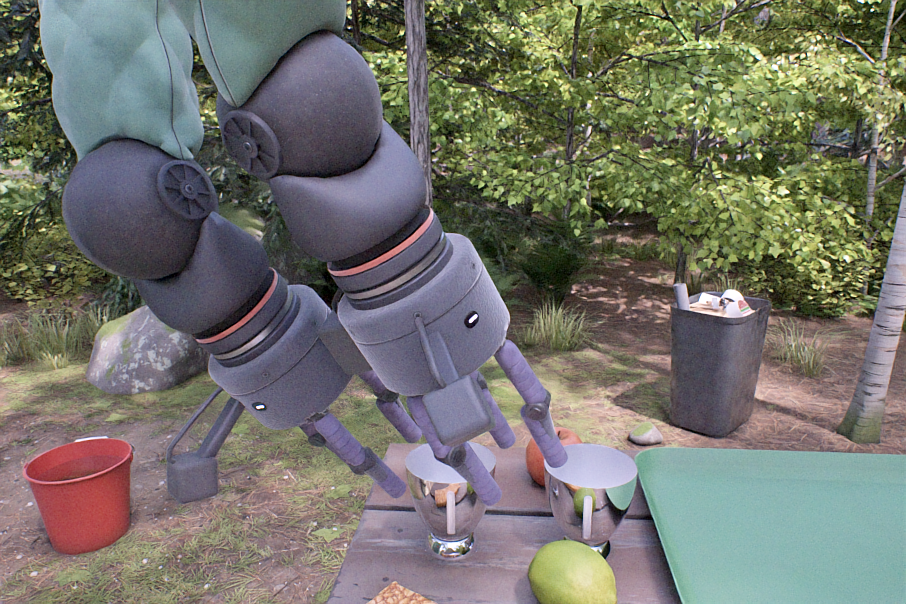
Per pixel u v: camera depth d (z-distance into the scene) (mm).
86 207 310
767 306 2451
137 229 314
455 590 511
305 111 268
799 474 680
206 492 376
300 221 294
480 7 3589
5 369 3240
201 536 1832
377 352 328
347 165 295
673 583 517
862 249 4150
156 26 338
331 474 2190
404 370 329
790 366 3243
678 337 2446
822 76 3355
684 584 509
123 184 310
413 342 318
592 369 3218
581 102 4047
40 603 1559
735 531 584
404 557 553
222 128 279
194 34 261
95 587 1615
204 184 340
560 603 454
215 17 245
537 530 592
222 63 254
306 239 301
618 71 7084
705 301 2610
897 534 578
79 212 313
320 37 278
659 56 3555
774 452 690
